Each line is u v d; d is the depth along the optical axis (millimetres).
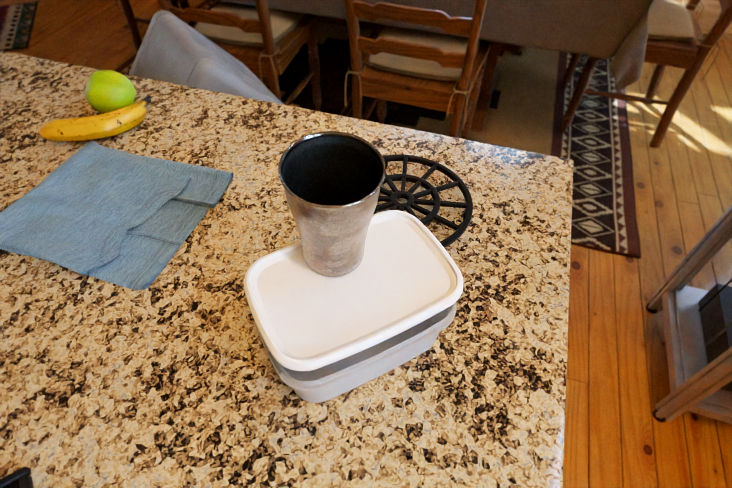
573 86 2493
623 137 2204
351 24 1492
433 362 470
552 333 492
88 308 508
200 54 1003
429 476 401
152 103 766
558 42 1605
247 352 475
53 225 573
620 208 1895
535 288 530
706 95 2459
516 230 588
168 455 410
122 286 526
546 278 539
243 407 439
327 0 1743
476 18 1334
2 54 867
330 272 406
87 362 467
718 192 1972
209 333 489
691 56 1825
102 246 554
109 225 577
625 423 1337
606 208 1894
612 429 1325
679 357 1321
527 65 2635
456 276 411
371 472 402
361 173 380
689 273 1405
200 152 684
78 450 412
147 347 478
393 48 1511
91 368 463
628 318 1565
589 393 1393
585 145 2162
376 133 717
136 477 399
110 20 2980
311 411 437
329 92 2439
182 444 416
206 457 409
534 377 460
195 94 784
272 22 1832
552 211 610
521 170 663
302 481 397
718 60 2701
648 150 2153
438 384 455
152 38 1131
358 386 453
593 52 1592
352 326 383
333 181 396
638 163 2091
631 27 1515
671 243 1783
